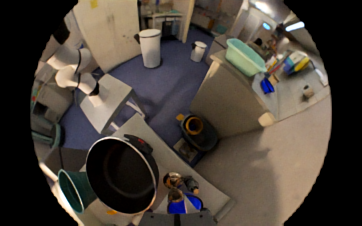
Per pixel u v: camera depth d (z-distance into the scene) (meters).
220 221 0.150
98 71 1.326
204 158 0.912
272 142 0.282
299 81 0.194
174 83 1.416
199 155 1.041
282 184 0.092
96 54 0.805
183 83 1.444
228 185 0.332
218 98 0.633
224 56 0.447
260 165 0.261
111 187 0.177
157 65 1.499
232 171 0.405
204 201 0.228
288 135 0.197
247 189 0.217
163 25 1.411
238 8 1.243
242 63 0.356
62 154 0.242
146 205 0.138
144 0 0.709
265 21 1.148
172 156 0.292
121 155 0.247
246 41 2.656
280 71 0.490
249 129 0.556
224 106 0.636
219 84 0.540
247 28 2.091
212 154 0.837
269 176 0.172
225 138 0.883
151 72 1.451
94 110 0.438
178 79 1.464
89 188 0.107
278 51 0.691
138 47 1.401
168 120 1.163
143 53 1.186
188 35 2.483
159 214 0.084
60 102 0.592
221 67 0.442
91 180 0.120
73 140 0.718
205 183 0.263
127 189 0.199
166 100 1.272
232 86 0.472
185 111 1.249
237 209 0.160
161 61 1.501
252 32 1.918
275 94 0.442
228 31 2.398
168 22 1.370
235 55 0.351
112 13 0.456
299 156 0.089
